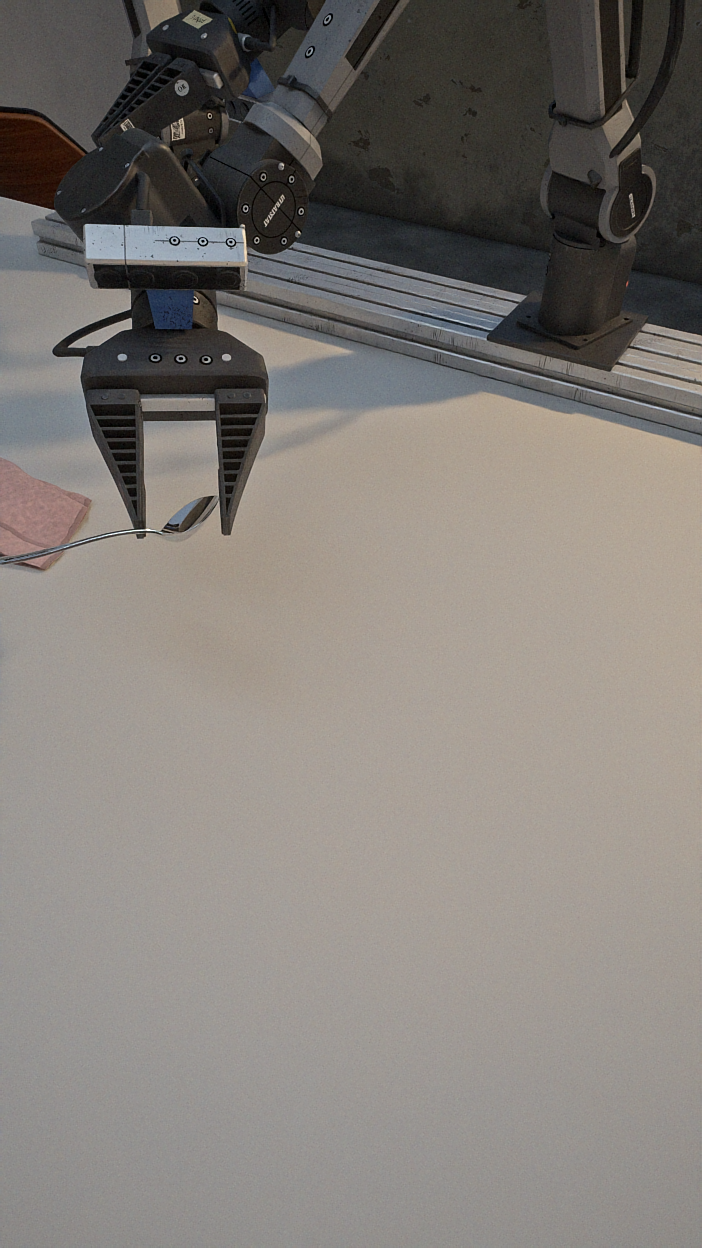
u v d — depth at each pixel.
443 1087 0.382
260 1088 0.380
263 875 0.455
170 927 0.434
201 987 0.412
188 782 0.498
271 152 0.527
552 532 0.675
